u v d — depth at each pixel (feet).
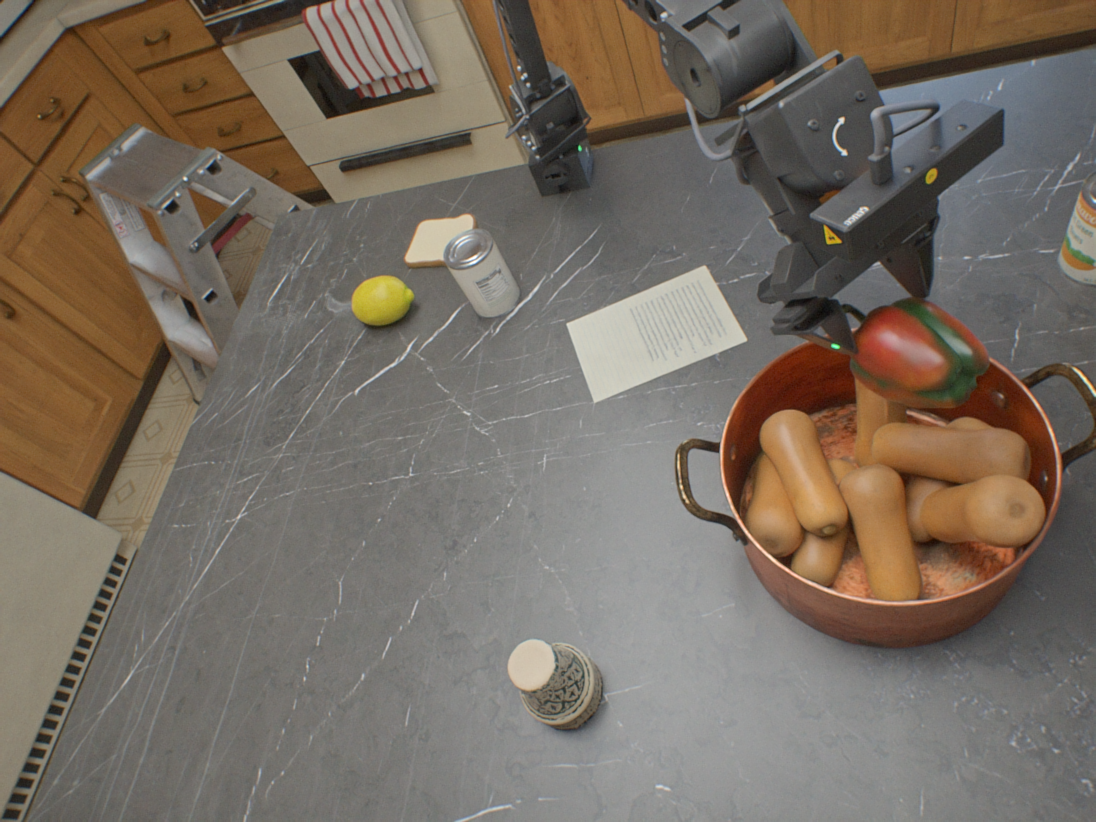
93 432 7.217
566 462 2.976
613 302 3.372
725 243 3.357
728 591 2.491
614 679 2.448
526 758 2.397
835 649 2.289
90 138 7.471
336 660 2.808
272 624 2.987
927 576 2.317
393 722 2.603
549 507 2.886
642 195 3.707
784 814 2.094
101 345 7.368
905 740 2.101
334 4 6.509
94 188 6.175
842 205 1.376
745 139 1.714
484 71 7.183
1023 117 3.221
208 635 3.056
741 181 1.743
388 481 3.207
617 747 2.330
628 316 3.295
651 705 2.367
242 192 5.875
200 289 5.896
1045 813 1.914
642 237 3.544
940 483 2.274
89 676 3.131
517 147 7.914
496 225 3.935
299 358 3.840
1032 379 2.117
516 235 3.839
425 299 3.785
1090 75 3.233
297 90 7.524
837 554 2.313
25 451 6.566
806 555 2.316
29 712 5.769
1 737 5.551
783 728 2.214
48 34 7.081
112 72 7.846
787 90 1.745
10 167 6.633
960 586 2.272
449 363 3.483
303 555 3.130
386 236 4.186
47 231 6.927
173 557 3.354
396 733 2.578
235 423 3.719
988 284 2.823
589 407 3.090
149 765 2.808
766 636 2.374
